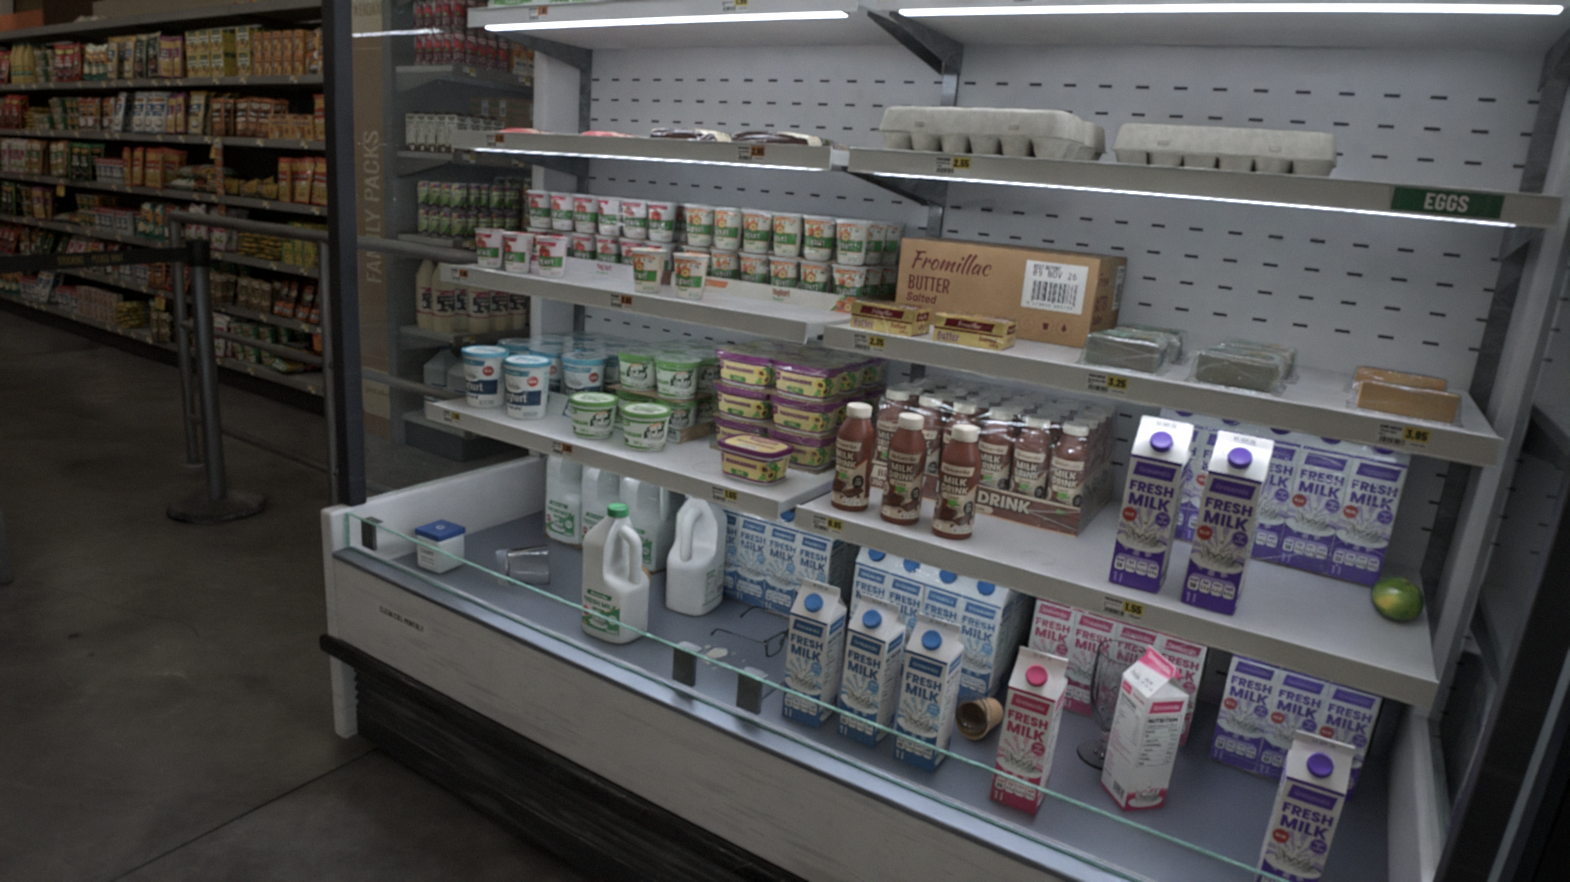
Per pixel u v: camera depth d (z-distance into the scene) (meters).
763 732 1.368
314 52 4.235
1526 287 1.246
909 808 1.223
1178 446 1.227
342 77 1.678
